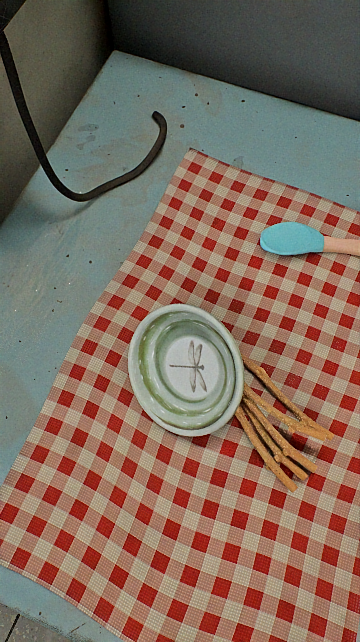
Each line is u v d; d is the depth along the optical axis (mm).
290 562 362
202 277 450
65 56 519
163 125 498
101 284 450
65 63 523
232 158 500
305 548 365
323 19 465
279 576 359
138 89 536
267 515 374
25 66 464
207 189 485
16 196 526
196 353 389
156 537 370
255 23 495
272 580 358
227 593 355
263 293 443
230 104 526
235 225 469
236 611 351
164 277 450
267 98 529
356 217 470
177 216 474
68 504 379
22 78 466
